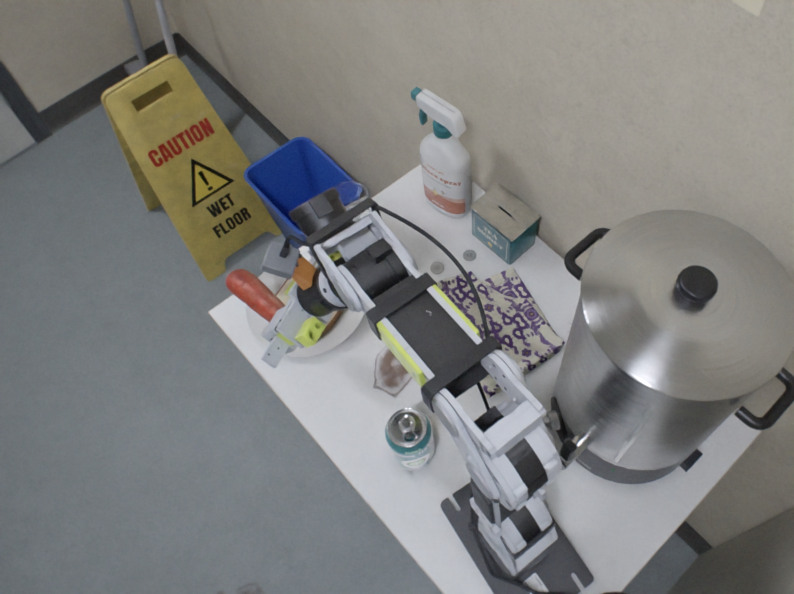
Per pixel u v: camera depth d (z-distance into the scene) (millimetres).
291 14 1528
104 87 2359
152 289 2025
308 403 1096
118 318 1975
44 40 2090
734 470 1273
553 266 1231
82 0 2098
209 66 2372
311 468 1772
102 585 1613
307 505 1726
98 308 1990
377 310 689
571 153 1031
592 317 739
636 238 784
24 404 1837
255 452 1791
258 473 1764
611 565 983
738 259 768
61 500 1712
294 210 785
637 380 706
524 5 903
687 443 857
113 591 1608
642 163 920
